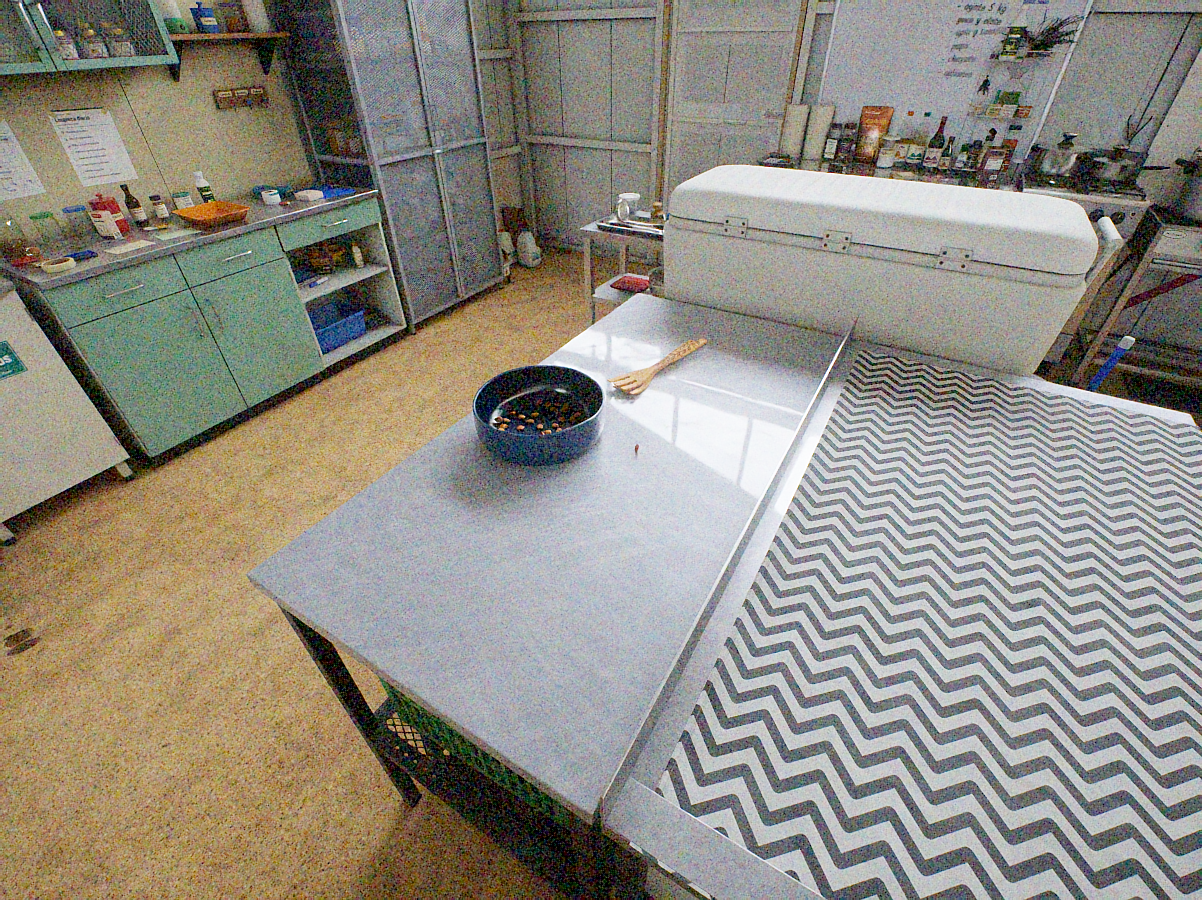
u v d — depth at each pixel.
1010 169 2.952
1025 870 0.488
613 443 1.016
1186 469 0.934
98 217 2.145
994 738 0.582
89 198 2.244
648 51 3.579
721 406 1.111
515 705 0.621
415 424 2.635
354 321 3.094
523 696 0.630
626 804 0.538
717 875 0.490
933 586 0.745
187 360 2.303
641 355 1.290
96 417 2.110
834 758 0.570
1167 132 2.526
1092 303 2.904
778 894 0.478
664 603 0.731
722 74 3.449
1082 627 0.689
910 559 0.784
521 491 0.913
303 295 2.743
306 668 1.620
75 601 1.819
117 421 2.284
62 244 2.156
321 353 2.869
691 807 0.535
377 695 1.552
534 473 0.950
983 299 1.181
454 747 1.023
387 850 1.251
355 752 1.427
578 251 4.670
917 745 0.578
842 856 0.500
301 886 1.196
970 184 2.710
